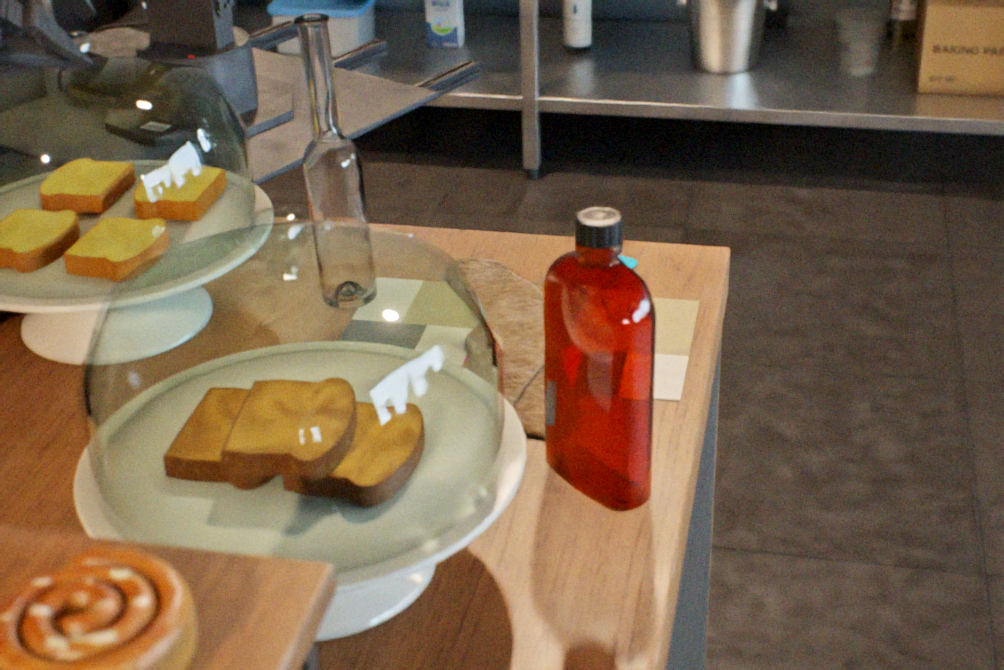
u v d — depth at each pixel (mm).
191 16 1626
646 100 3662
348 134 1626
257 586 606
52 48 1043
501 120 4165
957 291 3230
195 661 568
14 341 1297
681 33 4102
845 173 3792
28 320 1309
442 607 975
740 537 2495
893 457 2688
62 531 1057
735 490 2611
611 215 993
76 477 957
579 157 3923
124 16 4353
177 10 1630
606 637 946
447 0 3970
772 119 3600
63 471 1122
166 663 545
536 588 990
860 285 3264
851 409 2830
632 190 3732
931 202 3629
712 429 1399
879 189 3702
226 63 1628
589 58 3940
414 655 936
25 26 1013
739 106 3612
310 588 604
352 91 1743
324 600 607
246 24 4261
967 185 3711
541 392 1191
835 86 3716
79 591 564
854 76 3775
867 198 3658
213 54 1618
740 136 4023
